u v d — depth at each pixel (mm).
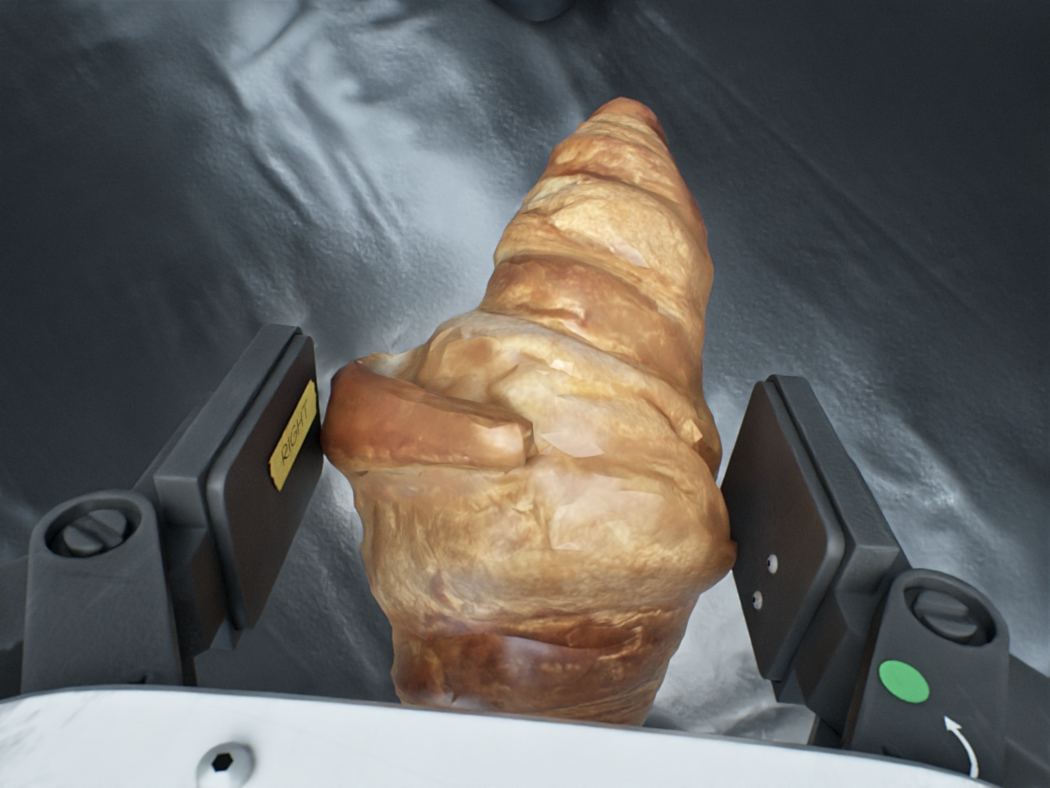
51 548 77
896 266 423
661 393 113
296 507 115
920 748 64
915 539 409
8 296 447
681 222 128
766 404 110
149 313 442
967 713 68
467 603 106
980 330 418
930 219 425
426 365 118
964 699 69
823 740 88
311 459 121
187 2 459
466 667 108
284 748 52
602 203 125
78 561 73
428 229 438
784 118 434
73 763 50
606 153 135
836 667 85
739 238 429
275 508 104
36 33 461
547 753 54
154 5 459
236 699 56
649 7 445
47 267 447
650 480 102
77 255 447
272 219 443
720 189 432
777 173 432
